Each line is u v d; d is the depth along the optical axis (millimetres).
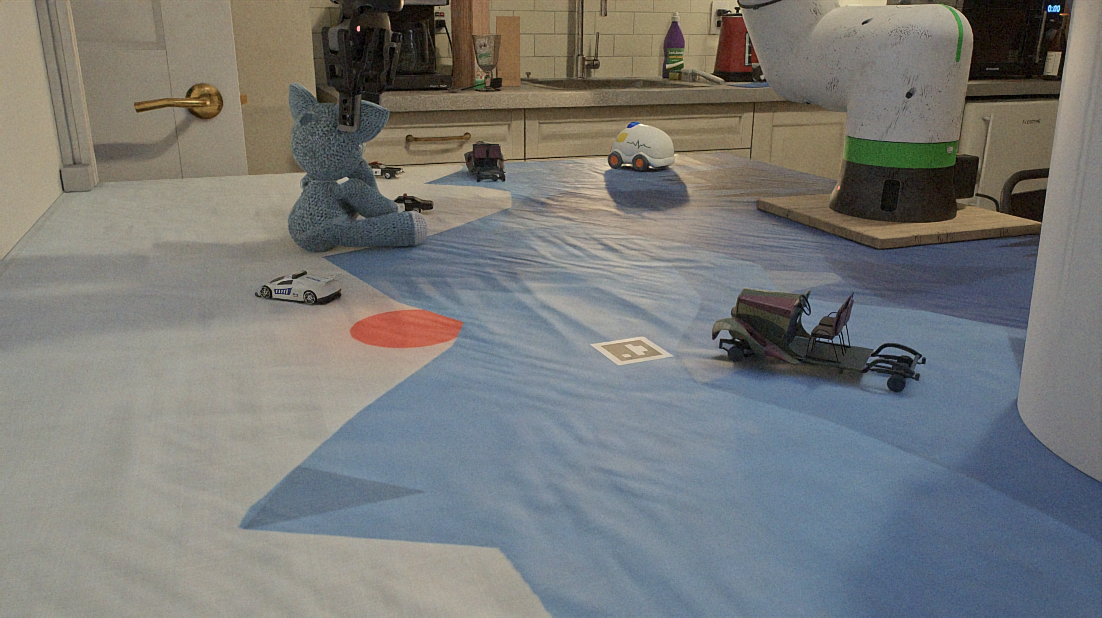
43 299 780
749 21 1170
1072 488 470
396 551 409
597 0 2973
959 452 509
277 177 1414
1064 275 491
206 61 1543
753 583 387
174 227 1060
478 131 2377
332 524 431
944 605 373
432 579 389
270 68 2264
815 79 1123
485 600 375
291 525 430
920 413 560
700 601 375
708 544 416
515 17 2566
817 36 1113
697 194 1294
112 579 387
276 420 544
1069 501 457
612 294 806
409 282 839
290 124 2323
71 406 562
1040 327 522
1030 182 3129
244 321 725
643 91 2472
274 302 776
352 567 397
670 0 3070
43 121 1193
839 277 866
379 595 377
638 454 504
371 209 961
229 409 559
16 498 453
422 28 2352
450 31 2825
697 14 3124
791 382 608
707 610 369
